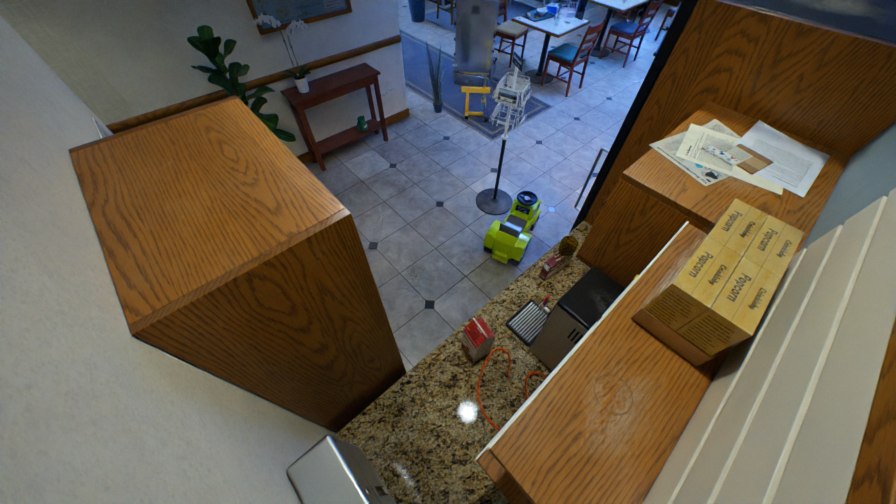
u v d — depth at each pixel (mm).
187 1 2220
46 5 1852
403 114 4081
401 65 3649
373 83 3251
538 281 1629
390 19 3249
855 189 750
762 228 609
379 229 3002
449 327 2438
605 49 5475
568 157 3715
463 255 2844
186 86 2490
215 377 617
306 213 597
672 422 532
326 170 3484
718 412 486
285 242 555
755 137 1017
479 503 1094
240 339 604
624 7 4614
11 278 330
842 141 967
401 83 3797
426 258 2816
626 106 4421
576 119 4196
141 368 427
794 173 915
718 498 350
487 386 1321
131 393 379
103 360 372
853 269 465
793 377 397
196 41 2204
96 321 407
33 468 234
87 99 2181
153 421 381
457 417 1250
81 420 296
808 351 410
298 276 607
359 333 912
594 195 1766
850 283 448
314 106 3261
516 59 2184
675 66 1171
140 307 477
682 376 577
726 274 544
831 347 380
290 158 691
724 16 1009
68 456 263
